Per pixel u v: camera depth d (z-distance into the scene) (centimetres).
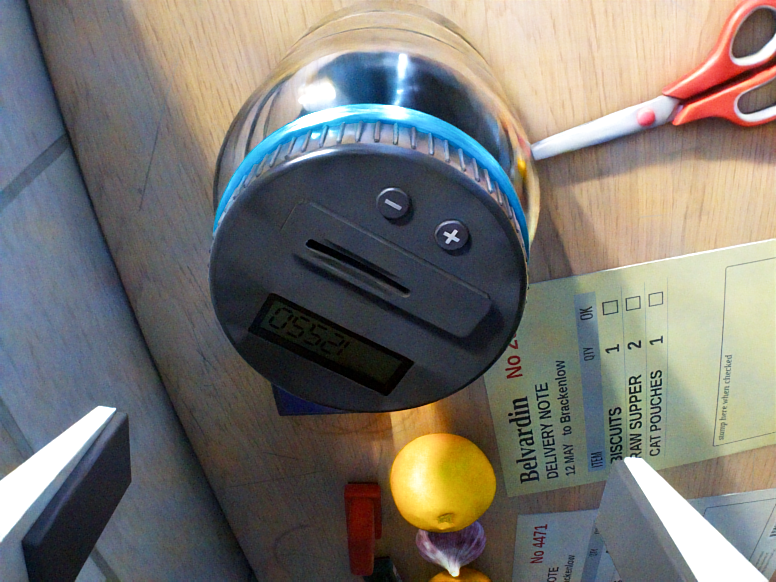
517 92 38.4
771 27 35.3
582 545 61.3
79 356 39.8
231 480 56.9
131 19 36.0
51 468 7.3
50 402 35.9
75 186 41.0
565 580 64.6
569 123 39.4
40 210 36.8
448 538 55.7
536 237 43.6
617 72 37.5
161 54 37.3
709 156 40.1
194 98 38.8
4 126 33.4
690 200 41.8
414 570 63.7
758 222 42.5
